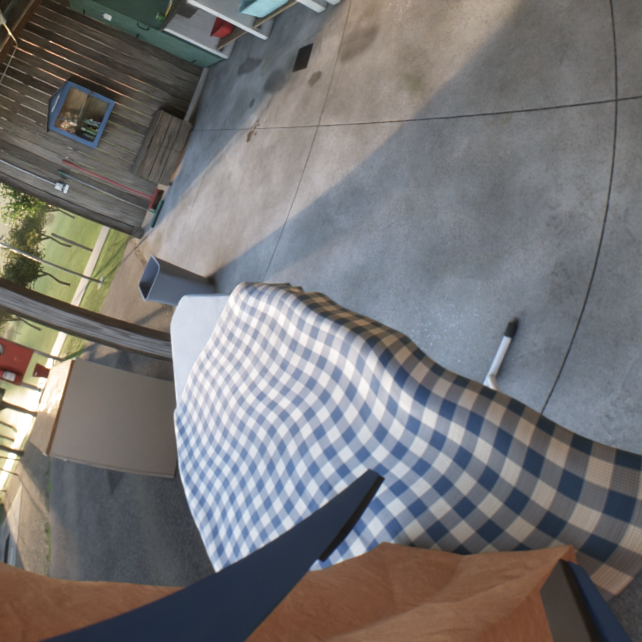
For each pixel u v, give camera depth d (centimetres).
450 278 95.2
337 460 25.2
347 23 227.2
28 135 465.5
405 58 163.2
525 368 55.5
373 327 34.5
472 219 97.7
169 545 118.9
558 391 43.2
